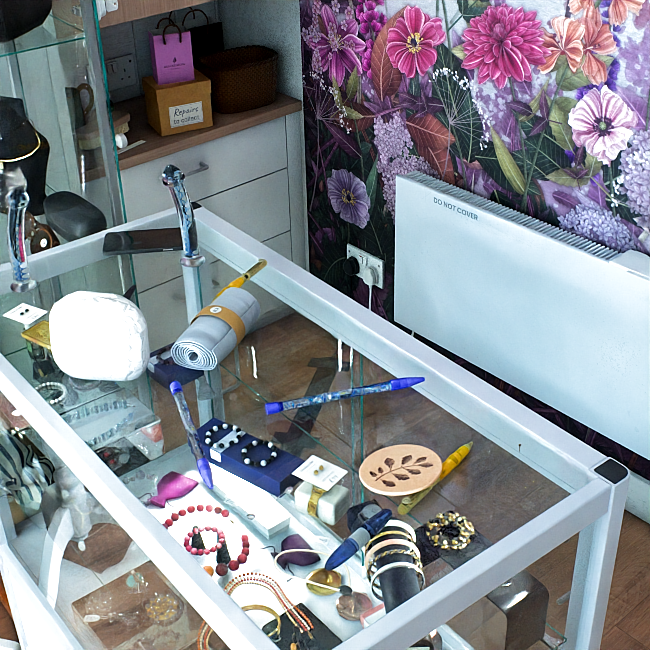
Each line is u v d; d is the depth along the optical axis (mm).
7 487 2505
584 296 2205
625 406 2234
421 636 1073
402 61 2486
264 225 2948
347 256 2936
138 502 1203
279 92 2900
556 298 2270
